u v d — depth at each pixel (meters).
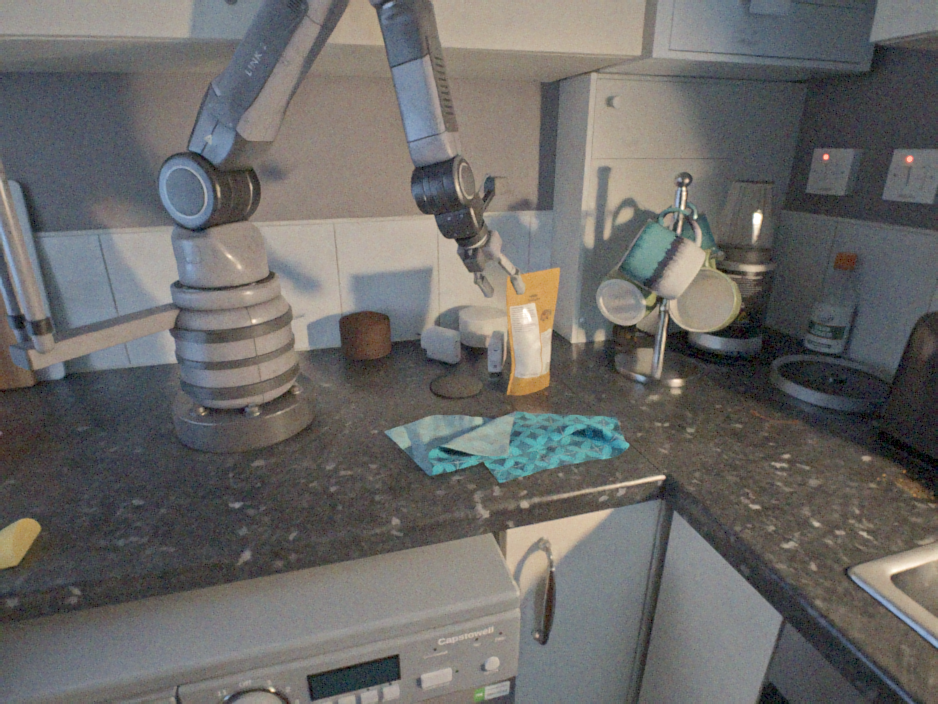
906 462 0.673
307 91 0.926
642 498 0.659
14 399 0.866
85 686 0.462
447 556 0.615
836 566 0.506
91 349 0.593
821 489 0.622
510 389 0.871
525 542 0.659
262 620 0.530
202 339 0.666
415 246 1.068
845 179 0.964
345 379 0.937
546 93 1.038
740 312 0.979
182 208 0.643
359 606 0.547
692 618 0.663
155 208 0.926
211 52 0.683
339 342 1.095
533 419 0.790
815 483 0.634
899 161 0.868
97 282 0.935
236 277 0.675
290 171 0.964
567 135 1.029
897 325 0.916
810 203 1.067
